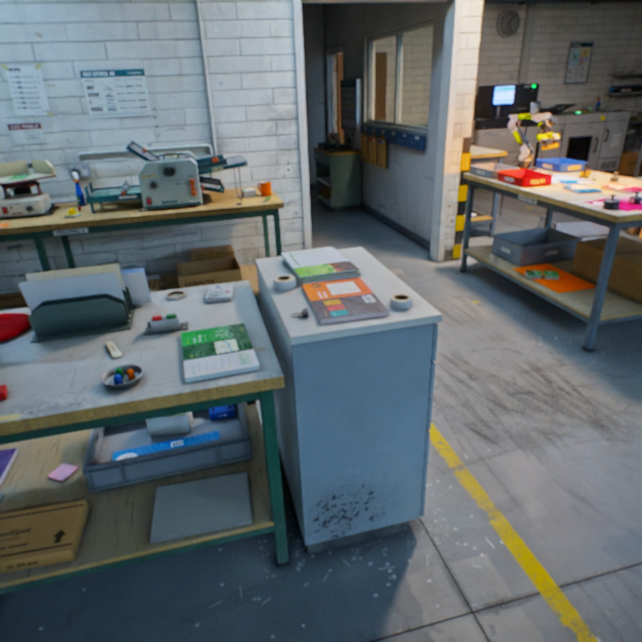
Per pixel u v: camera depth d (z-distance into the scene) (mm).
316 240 5413
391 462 1665
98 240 3770
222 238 3999
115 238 3795
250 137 3738
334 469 1614
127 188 3244
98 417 1283
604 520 1848
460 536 1809
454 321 3439
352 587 1642
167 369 1426
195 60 3438
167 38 3345
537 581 1634
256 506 1694
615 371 2775
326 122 7765
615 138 7906
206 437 2014
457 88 3969
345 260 1855
